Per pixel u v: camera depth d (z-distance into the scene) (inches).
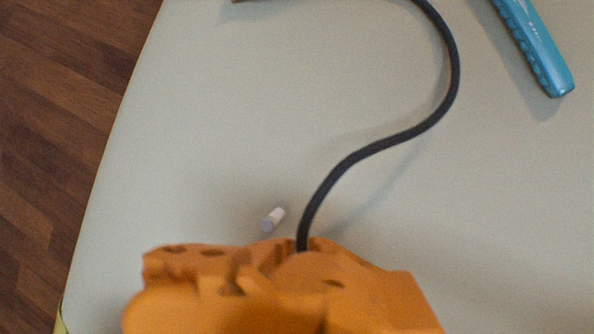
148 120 9.30
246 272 3.05
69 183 39.28
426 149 8.22
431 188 8.28
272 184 8.81
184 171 9.11
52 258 40.74
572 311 7.97
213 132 8.91
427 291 8.49
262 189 8.85
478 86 7.92
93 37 37.27
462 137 8.08
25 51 38.93
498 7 7.60
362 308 3.07
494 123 7.94
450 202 8.24
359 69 8.28
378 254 8.59
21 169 40.36
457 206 8.22
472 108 7.98
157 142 9.22
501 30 7.71
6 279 42.64
